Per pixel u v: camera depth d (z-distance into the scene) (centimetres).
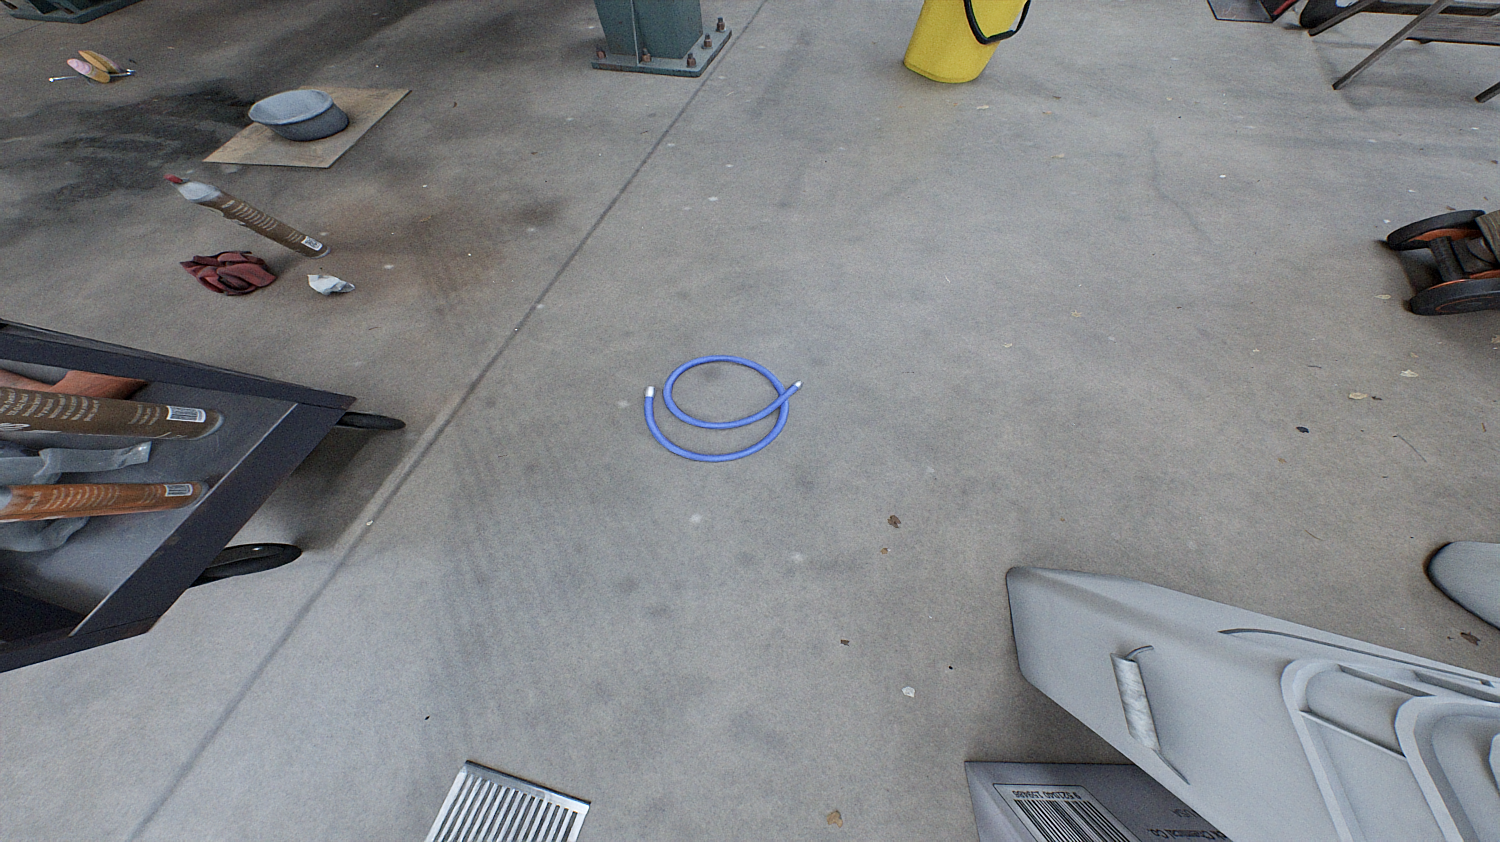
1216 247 68.2
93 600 34.1
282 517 50.3
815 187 78.7
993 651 41.7
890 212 74.6
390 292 68.2
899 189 77.7
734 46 108.1
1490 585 39.9
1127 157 80.6
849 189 78.1
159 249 75.0
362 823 36.7
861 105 92.4
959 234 71.3
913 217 73.8
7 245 76.6
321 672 42.3
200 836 36.5
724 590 45.1
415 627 44.1
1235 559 45.2
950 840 35.2
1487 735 16.1
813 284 66.6
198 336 64.7
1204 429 52.7
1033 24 109.8
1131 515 47.8
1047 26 109.0
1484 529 46.0
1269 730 21.7
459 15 122.7
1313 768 19.7
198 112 98.7
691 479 51.3
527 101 97.2
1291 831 20.4
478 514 49.8
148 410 36.8
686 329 62.8
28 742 40.1
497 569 46.7
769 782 37.3
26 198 83.7
